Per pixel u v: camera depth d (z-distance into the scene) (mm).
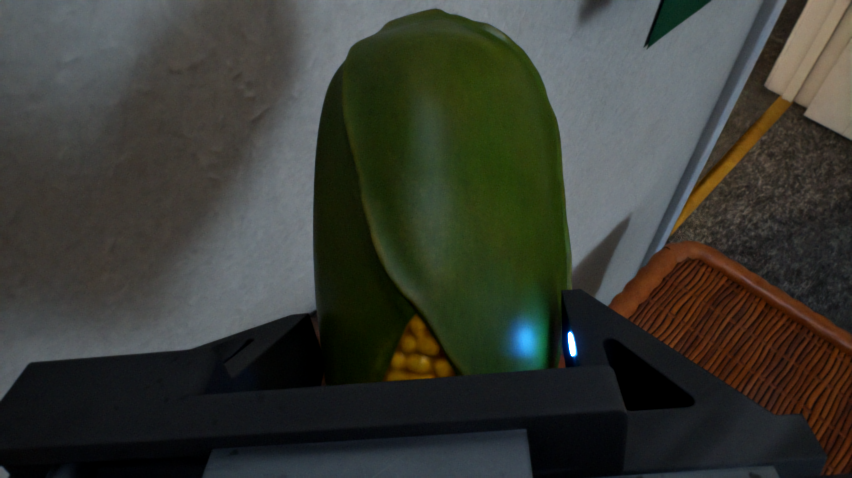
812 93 1563
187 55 175
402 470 69
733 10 555
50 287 187
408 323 113
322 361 140
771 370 590
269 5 186
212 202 217
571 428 71
